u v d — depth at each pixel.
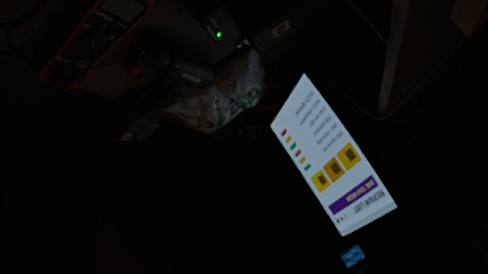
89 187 2.558
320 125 0.745
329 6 0.764
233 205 7.381
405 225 0.724
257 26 0.462
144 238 2.517
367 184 0.678
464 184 0.984
